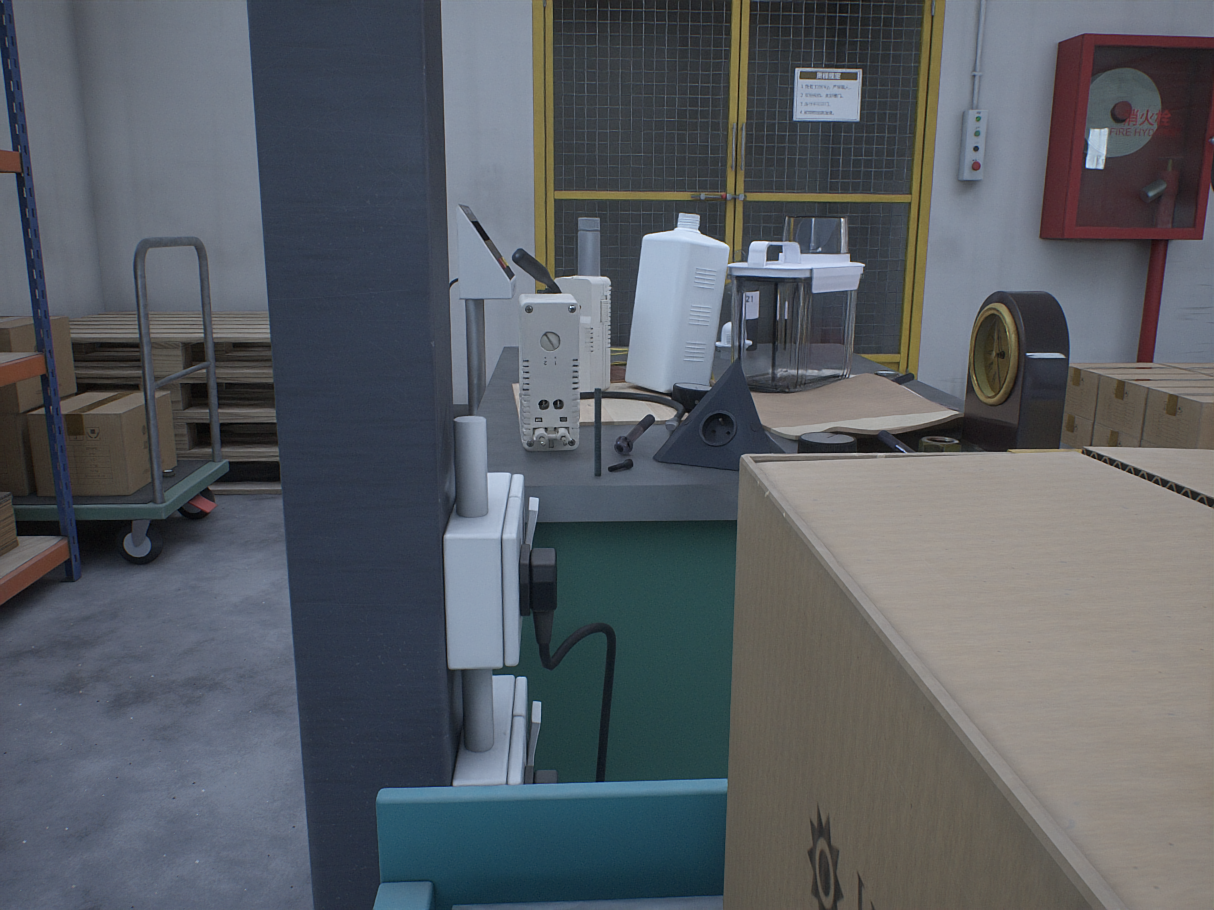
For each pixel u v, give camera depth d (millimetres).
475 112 4213
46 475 2706
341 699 583
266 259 523
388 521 560
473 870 496
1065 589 228
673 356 1127
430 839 490
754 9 6160
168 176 4191
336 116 508
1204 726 165
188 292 4306
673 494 770
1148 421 2969
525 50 4169
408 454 551
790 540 280
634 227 6419
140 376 3333
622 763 843
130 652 2177
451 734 607
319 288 528
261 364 3663
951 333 4571
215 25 4067
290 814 1585
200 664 2121
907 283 4514
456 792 490
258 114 506
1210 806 143
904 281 4527
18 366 2337
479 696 626
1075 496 302
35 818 1565
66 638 2246
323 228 521
